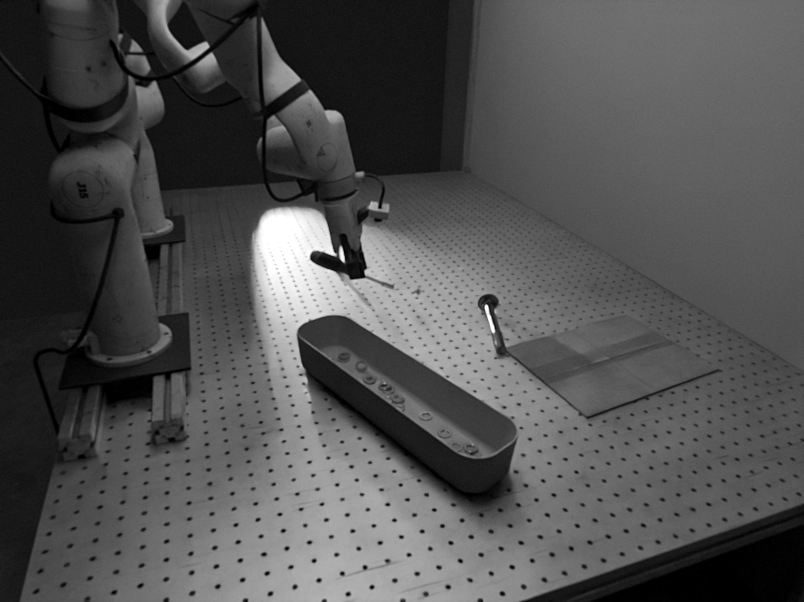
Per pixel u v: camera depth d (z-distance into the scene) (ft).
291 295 3.829
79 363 2.786
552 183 5.224
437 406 2.723
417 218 5.274
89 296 2.649
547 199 5.335
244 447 2.517
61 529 2.095
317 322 3.113
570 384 2.990
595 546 2.099
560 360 3.192
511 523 2.185
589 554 2.068
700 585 4.630
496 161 6.151
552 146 5.145
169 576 1.940
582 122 4.700
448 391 2.639
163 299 3.445
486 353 3.256
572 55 4.701
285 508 2.220
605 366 3.150
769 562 4.370
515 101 5.627
